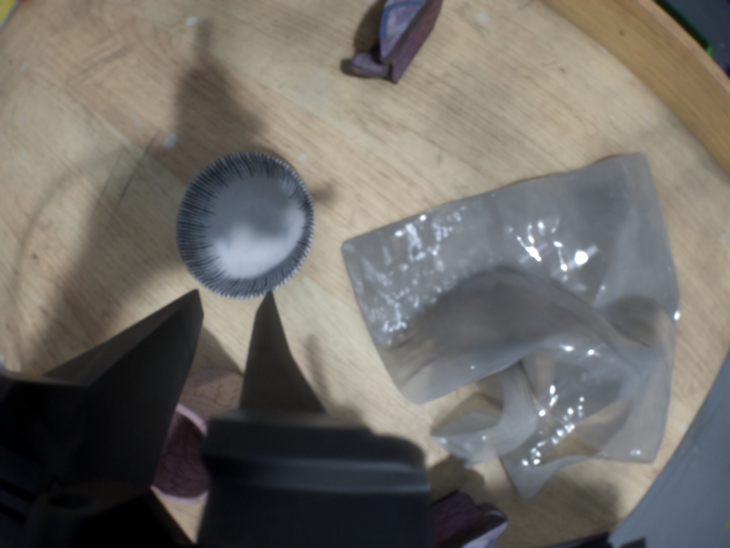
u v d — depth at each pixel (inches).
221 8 13.52
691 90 11.06
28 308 13.38
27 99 13.71
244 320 13.12
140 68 13.53
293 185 12.37
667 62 10.97
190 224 12.14
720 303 12.67
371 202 13.13
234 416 2.16
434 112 13.17
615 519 12.52
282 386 3.10
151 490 2.21
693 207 12.83
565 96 13.08
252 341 3.74
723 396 42.71
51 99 13.65
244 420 2.00
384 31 9.93
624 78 13.05
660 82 12.17
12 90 13.79
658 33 10.14
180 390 4.37
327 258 13.11
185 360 4.48
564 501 12.64
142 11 13.64
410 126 13.18
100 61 13.62
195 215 12.32
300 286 13.11
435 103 13.18
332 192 13.17
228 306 13.15
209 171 11.69
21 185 13.56
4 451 2.11
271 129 13.29
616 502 12.56
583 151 13.01
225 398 10.72
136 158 13.40
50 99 13.65
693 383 12.61
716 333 12.64
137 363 3.54
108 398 3.07
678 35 9.50
